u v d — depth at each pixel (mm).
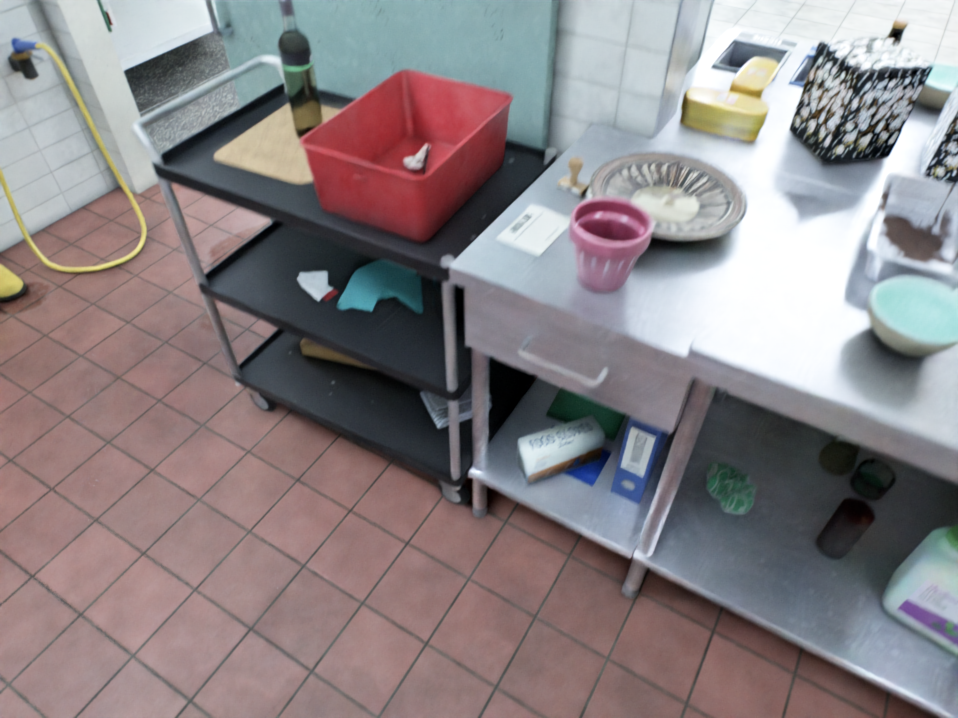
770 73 1677
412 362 1649
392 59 1801
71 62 2707
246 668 1646
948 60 4092
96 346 2413
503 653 1669
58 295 2606
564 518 1674
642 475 1617
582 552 1856
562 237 1336
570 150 1570
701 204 1376
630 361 1202
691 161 1446
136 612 1743
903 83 1400
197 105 3704
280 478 2025
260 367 2133
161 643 1688
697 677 1629
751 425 1875
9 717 1571
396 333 1719
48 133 2779
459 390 1568
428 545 1872
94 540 1885
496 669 1643
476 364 1477
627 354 1195
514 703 1590
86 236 2871
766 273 1257
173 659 1661
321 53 1918
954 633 1402
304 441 2120
